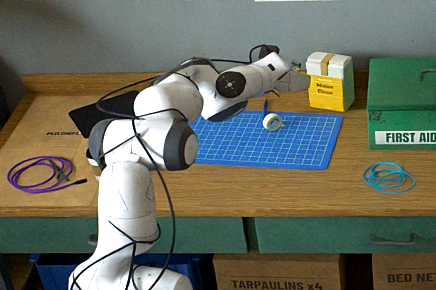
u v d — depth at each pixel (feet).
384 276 9.371
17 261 11.001
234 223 8.362
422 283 9.429
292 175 8.593
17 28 9.733
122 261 6.211
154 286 6.137
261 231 8.405
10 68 10.049
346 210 8.146
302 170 8.653
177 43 9.747
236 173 8.661
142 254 10.601
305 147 8.953
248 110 9.570
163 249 8.608
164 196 8.412
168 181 8.604
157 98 6.312
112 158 6.131
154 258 10.533
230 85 7.165
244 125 9.333
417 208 8.100
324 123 9.296
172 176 8.668
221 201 8.311
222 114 7.362
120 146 6.130
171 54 9.834
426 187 8.345
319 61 9.212
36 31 9.744
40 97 9.980
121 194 5.946
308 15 9.461
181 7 9.479
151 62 9.909
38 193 8.517
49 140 9.259
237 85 7.154
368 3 9.342
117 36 9.731
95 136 6.195
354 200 8.234
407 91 8.723
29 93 10.089
